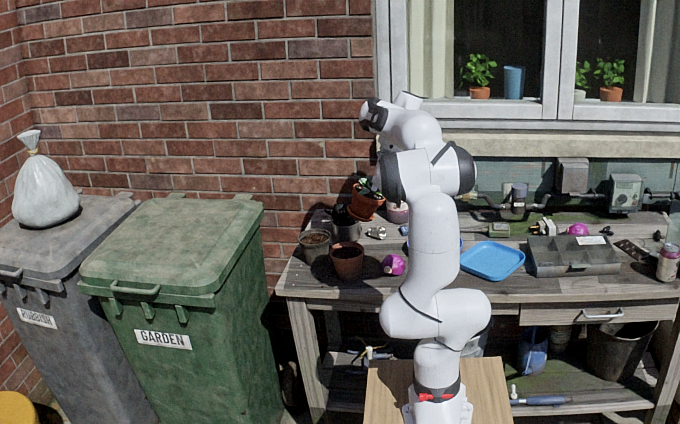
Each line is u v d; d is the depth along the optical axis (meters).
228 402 1.582
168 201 1.768
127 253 1.426
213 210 1.709
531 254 1.690
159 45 1.835
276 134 1.958
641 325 1.975
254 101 1.916
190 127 1.951
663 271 1.556
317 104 1.915
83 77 1.874
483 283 1.596
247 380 1.649
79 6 1.766
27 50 1.826
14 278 1.360
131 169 2.019
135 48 1.838
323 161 1.994
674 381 1.711
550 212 2.031
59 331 1.479
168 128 1.952
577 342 2.123
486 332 1.829
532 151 1.927
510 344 2.124
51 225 1.518
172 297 1.363
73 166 2.021
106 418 1.663
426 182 1.138
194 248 1.477
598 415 2.099
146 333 1.462
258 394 1.755
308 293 1.548
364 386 1.887
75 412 1.681
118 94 1.901
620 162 1.959
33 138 1.455
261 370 1.806
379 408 1.345
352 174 2.012
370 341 2.133
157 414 1.634
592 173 1.977
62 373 1.579
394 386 1.427
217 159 1.997
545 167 1.970
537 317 1.612
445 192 1.167
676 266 1.545
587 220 1.968
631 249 1.751
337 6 1.787
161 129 1.954
